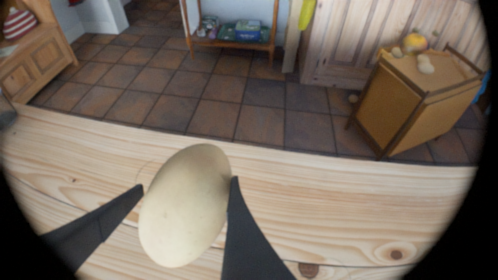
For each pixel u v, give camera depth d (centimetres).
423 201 32.3
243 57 201.9
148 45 220.2
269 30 193.4
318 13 134.1
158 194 13.5
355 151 125.5
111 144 42.2
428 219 29.9
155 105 155.7
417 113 87.8
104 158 39.7
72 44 226.9
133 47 217.8
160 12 285.6
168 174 14.3
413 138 102.3
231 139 133.6
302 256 27.9
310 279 25.7
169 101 158.7
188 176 14.0
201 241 12.7
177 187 13.5
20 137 42.4
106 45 222.5
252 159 39.9
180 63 195.3
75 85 173.3
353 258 27.2
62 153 40.1
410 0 118.3
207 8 205.0
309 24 155.9
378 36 136.6
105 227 10.3
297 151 126.6
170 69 188.9
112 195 34.4
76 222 9.2
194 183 13.7
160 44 221.3
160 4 308.4
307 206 33.3
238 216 9.3
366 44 141.2
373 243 28.5
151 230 12.4
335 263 27.0
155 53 208.7
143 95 163.7
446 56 103.1
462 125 135.9
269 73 183.2
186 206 12.9
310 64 159.2
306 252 28.3
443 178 35.0
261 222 31.7
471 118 140.1
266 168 38.5
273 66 190.8
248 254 6.6
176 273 26.4
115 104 156.5
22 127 44.6
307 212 32.6
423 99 82.2
